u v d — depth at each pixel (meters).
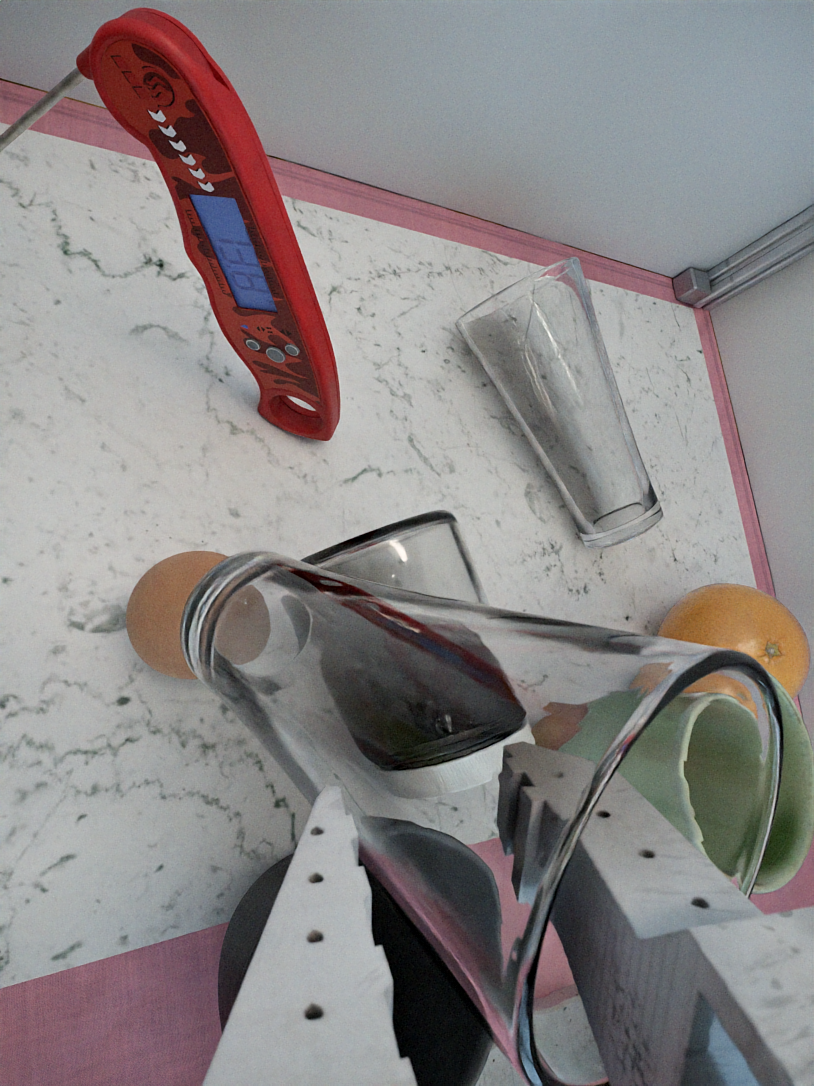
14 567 0.234
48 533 0.242
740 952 0.060
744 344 0.488
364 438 0.322
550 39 0.287
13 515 0.237
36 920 0.214
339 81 0.295
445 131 0.331
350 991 0.068
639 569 0.401
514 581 0.349
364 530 0.310
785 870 0.244
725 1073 0.065
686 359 0.479
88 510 0.251
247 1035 0.063
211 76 0.168
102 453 0.258
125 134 0.294
